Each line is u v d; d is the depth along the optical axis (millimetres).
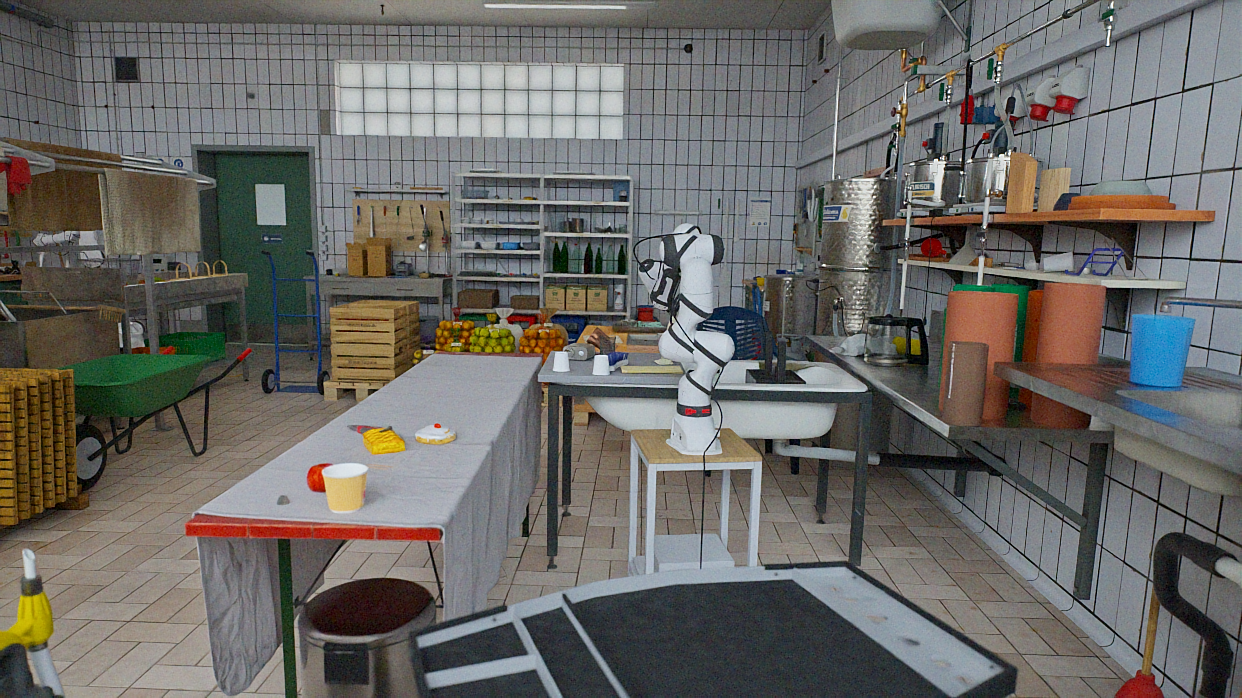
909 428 4612
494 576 2157
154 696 2229
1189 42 2313
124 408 3992
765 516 3749
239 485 1716
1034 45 3235
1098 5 2782
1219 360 2160
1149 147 2485
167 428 5113
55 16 7822
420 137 8092
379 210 8204
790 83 7878
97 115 8177
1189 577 2256
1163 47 2426
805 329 6730
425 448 2048
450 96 8144
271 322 8783
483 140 8074
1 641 1161
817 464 4619
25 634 1231
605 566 3154
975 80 3665
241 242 8657
